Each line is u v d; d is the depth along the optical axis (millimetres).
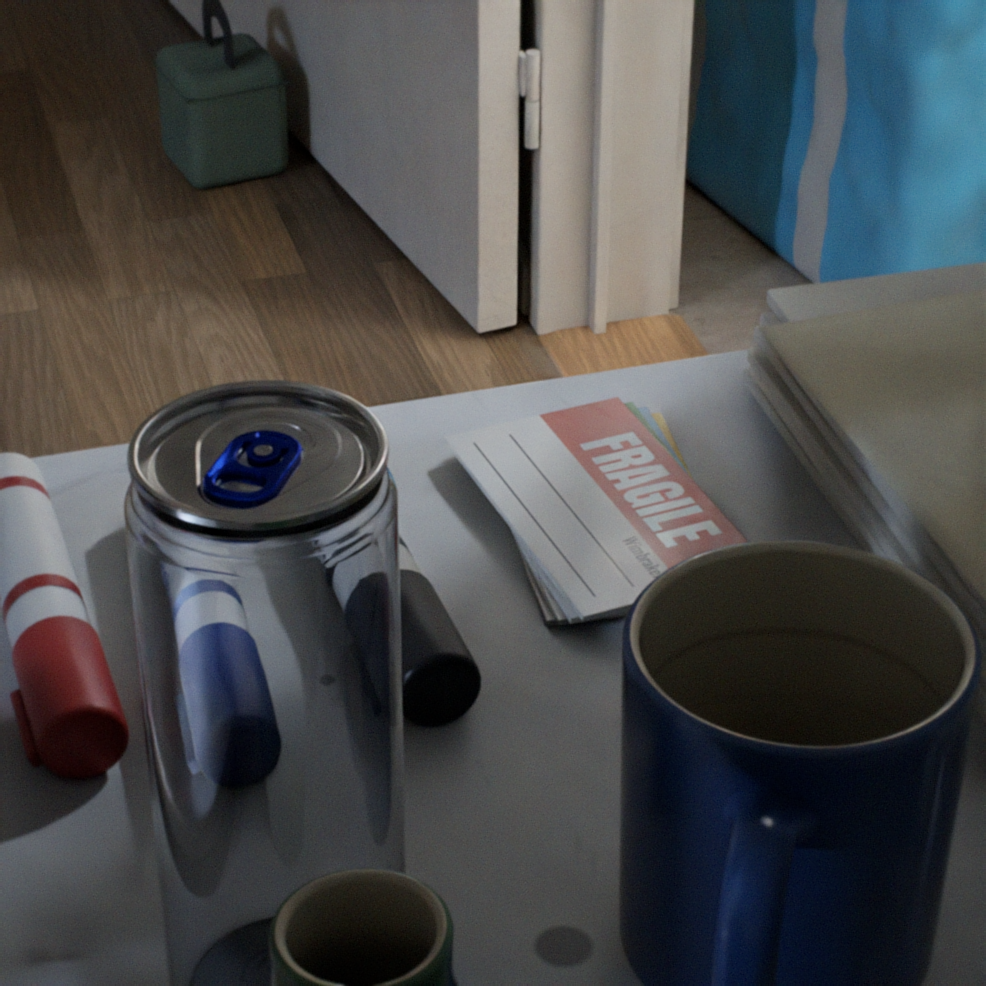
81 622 700
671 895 582
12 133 2690
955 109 2196
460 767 682
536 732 695
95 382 2266
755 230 2484
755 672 625
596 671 718
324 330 2344
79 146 2664
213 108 2525
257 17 2680
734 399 840
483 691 710
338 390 2256
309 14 2529
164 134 2613
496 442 802
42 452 2169
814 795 547
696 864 570
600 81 2191
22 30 2916
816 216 2371
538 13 2169
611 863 651
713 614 611
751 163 2461
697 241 2492
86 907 636
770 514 784
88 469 804
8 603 714
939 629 590
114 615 739
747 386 846
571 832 660
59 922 632
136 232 2504
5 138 2680
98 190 2580
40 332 2340
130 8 2970
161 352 2310
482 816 666
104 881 644
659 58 2220
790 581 610
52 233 2502
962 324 810
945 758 559
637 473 787
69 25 2928
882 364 789
